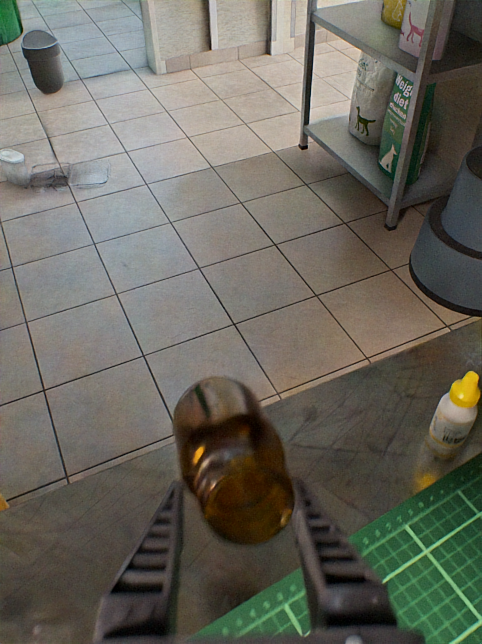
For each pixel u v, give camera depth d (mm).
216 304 1824
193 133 2637
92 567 369
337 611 169
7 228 2135
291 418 449
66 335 1738
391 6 1947
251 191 2284
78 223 2149
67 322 1778
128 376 1621
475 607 346
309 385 1587
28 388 1596
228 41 3169
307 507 218
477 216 1619
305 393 467
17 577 365
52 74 2888
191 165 2434
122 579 182
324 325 1750
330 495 403
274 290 1867
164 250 2025
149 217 2169
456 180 1680
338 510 395
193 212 2187
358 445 431
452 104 2095
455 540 376
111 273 1940
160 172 2398
